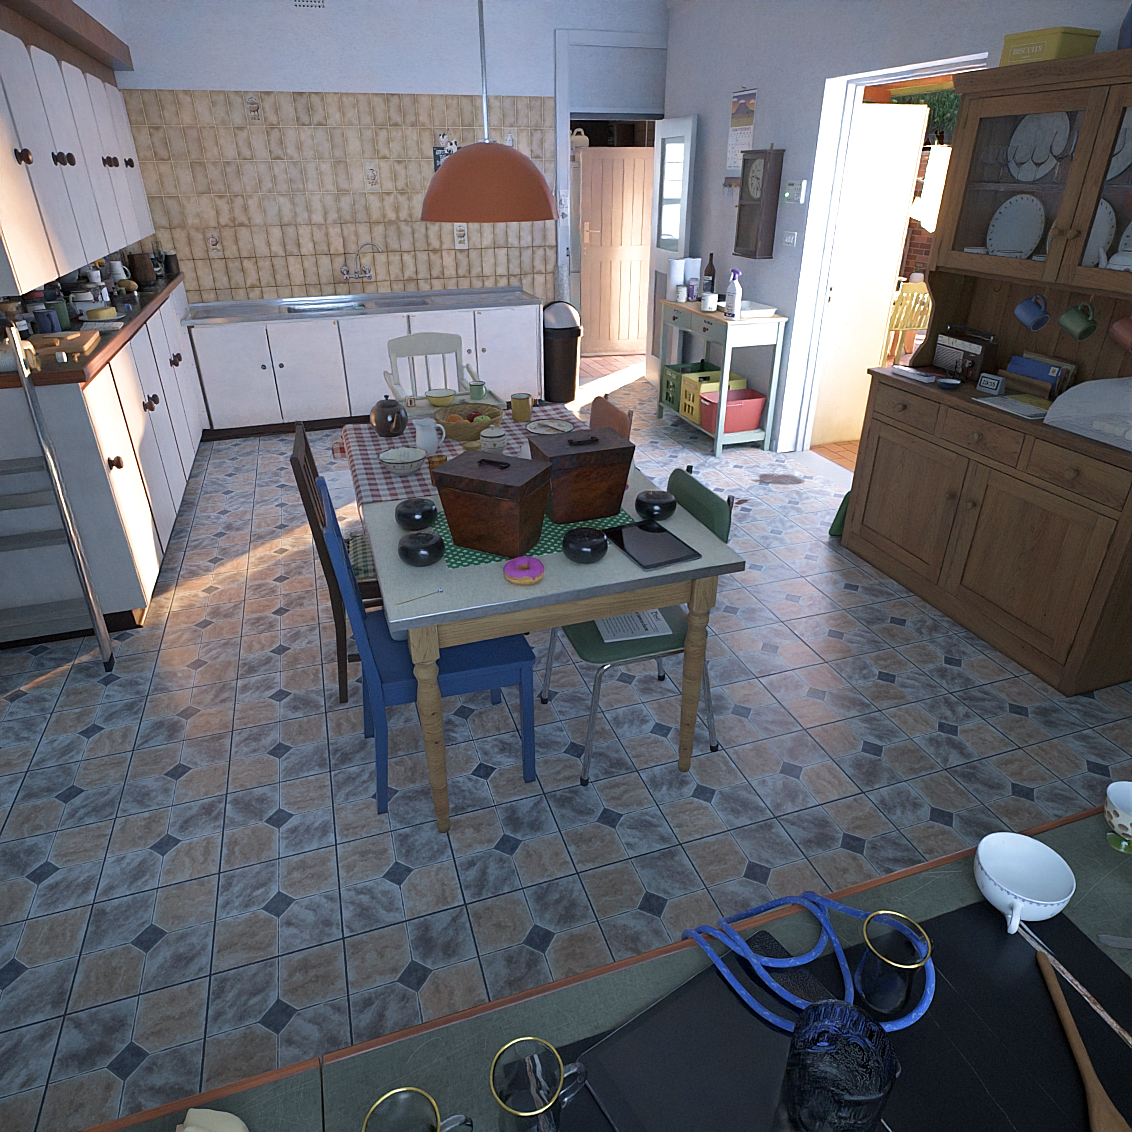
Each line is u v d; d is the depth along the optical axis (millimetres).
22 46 2813
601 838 2063
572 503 2070
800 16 4001
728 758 2340
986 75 2661
